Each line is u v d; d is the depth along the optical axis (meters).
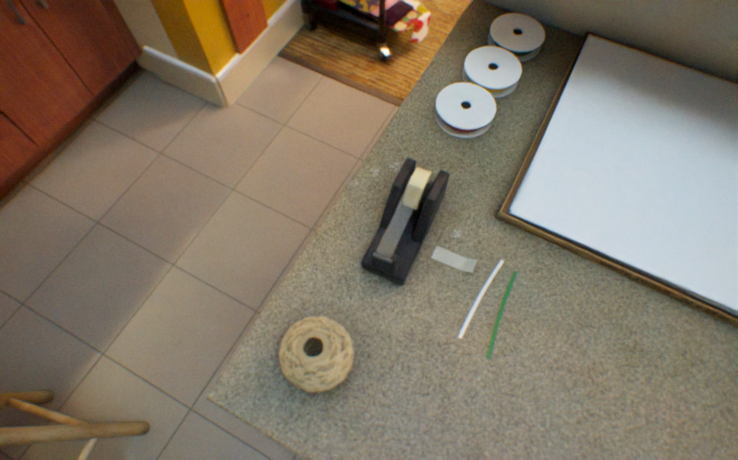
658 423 0.524
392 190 0.582
